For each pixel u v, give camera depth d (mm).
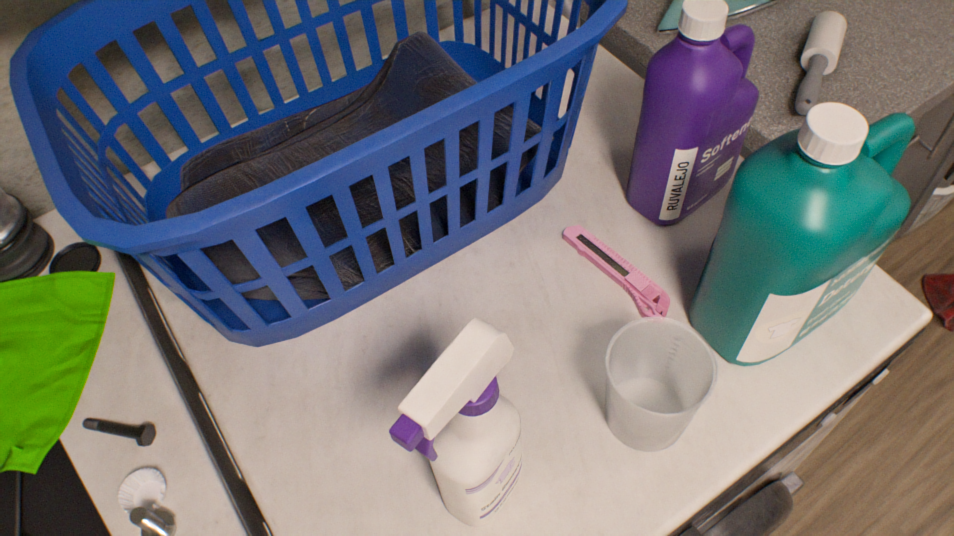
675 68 666
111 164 761
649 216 826
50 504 664
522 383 723
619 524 640
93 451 699
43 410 721
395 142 570
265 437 701
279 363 748
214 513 660
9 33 816
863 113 1030
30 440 692
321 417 711
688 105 675
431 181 841
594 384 719
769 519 876
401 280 785
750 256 600
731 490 688
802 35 1137
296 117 906
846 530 1557
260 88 1080
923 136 1315
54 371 751
